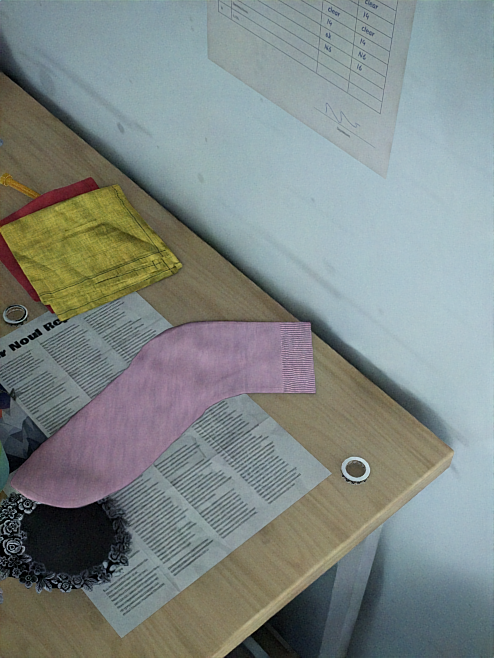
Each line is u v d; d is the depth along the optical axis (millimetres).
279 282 872
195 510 705
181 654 630
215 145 837
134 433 748
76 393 776
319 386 787
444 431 782
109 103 959
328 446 746
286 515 704
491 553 822
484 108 566
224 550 683
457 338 704
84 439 743
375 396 781
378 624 1103
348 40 629
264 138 770
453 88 578
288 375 791
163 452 737
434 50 574
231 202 866
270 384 784
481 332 678
